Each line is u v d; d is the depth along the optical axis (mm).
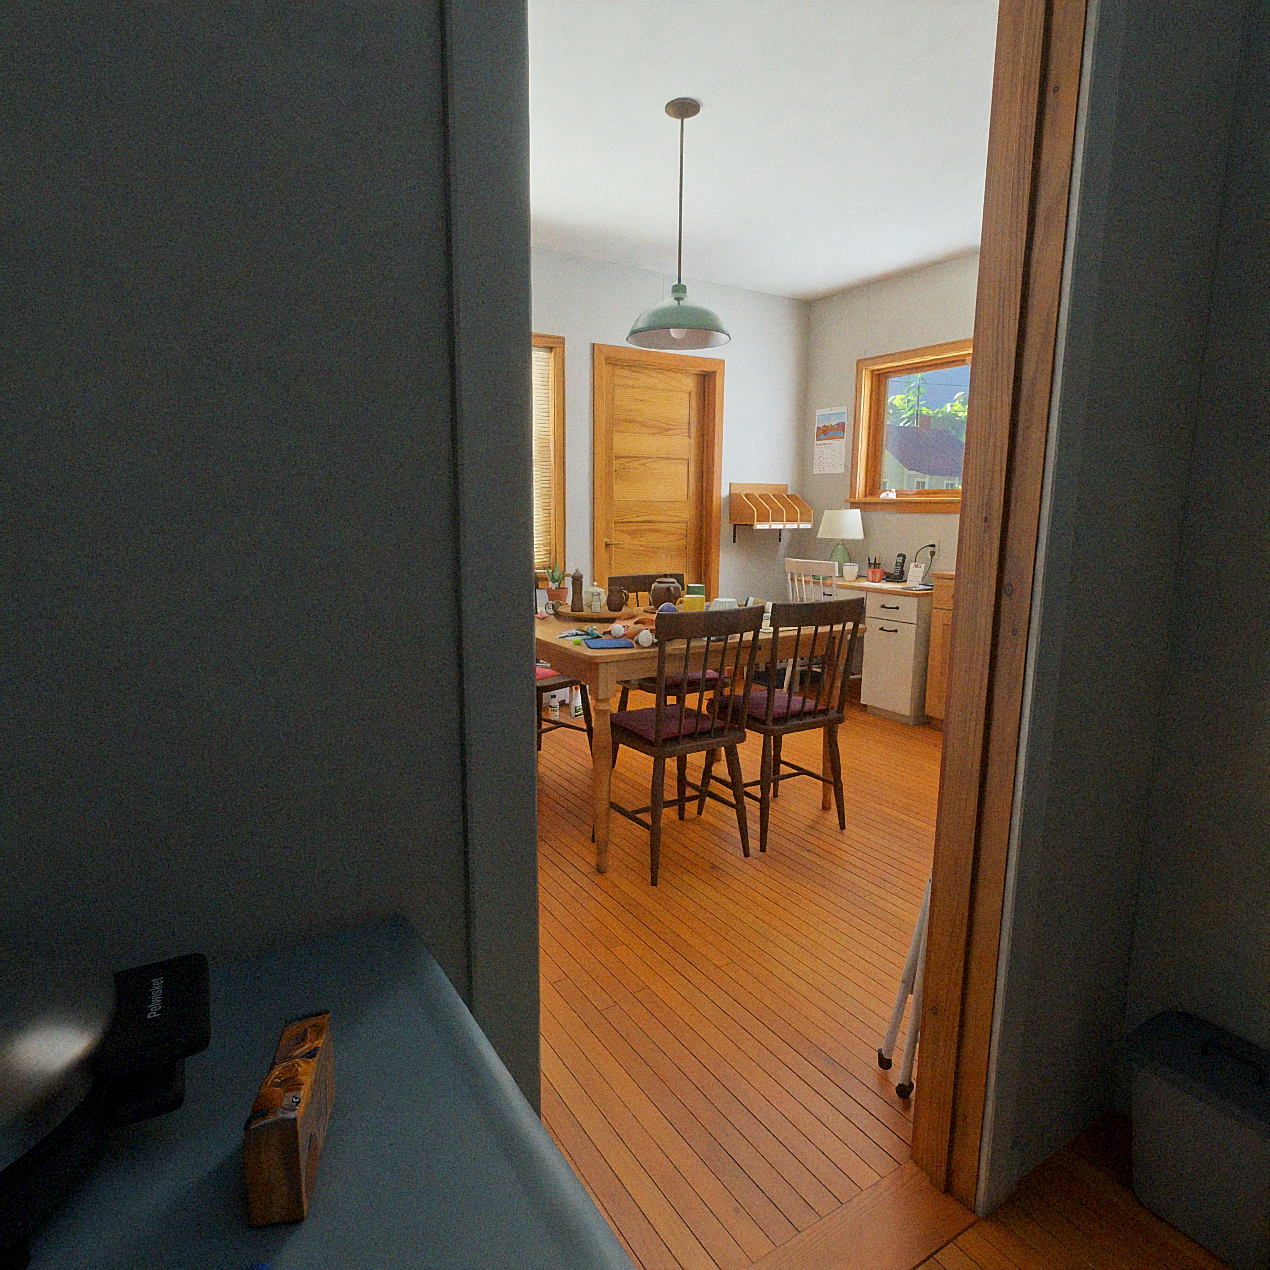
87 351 526
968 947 1300
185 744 591
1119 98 1101
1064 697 1252
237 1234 385
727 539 5213
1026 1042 1348
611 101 2685
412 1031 533
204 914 616
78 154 509
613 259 4414
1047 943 1338
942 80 2535
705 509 5142
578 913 2309
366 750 665
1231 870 1366
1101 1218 1332
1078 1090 1482
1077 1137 1502
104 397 534
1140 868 1487
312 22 568
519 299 663
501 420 670
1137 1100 1331
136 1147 436
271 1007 557
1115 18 1044
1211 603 1360
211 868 613
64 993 409
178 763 591
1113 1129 1522
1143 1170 1338
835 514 4902
